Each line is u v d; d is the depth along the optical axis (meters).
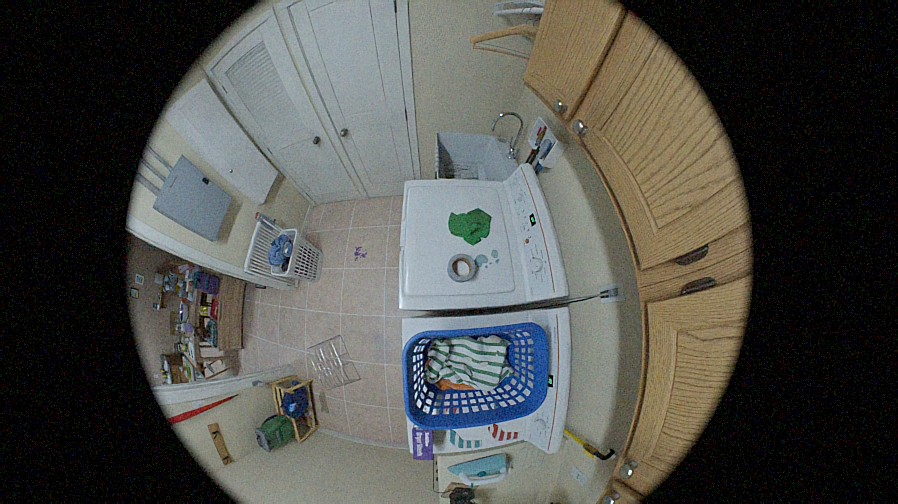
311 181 1.490
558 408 0.416
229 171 0.570
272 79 0.399
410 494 0.492
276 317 1.457
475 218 0.786
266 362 1.265
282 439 0.592
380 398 1.289
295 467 0.421
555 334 0.530
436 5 0.247
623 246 0.368
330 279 1.627
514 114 0.720
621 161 0.153
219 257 0.627
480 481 0.332
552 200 0.758
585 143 0.216
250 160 0.745
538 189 0.687
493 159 1.202
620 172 0.159
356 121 0.965
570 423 0.440
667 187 0.085
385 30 0.371
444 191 0.851
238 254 0.821
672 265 0.096
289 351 1.354
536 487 0.344
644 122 0.083
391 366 1.399
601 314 0.456
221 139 0.395
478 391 0.549
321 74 0.532
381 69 0.621
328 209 1.887
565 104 0.224
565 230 0.683
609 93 0.112
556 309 0.549
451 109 0.952
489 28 0.366
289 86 0.509
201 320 0.889
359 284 1.623
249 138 0.691
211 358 0.763
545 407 0.469
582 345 0.530
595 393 0.381
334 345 1.426
